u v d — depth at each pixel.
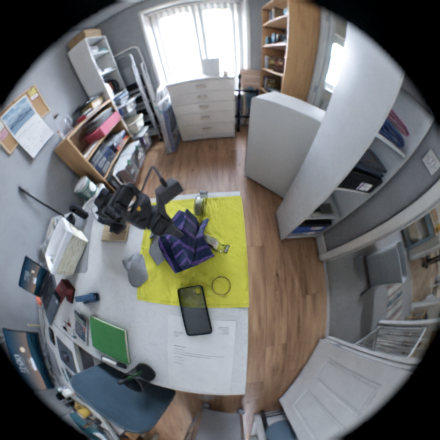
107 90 0.696
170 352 0.316
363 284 0.862
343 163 0.361
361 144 0.239
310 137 0.647
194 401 0.606
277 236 1.180
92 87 0.566
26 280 0.255
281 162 0.992
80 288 0.408
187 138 1.776
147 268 0.430
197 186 1.460
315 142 0.509
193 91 1.098
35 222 0.464
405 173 0.180
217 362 0.297
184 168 1.591
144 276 0.410
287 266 1.072
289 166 0.965
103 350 0.288
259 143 0.987
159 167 1.653
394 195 0.285
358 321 0.717
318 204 0.592
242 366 0.285
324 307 0.878
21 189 0.282
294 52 0.363
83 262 0.453
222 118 1.469
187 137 1.759
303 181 0.711
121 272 0.430
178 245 0.431
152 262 0.437
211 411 0.483
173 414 0.491
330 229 0.915
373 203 0.452
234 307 0.365
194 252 0.386
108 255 0.459
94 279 0.423
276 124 0.744
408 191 0.185
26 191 0.335
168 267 0.427
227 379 0.267
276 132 0.800
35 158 0.359
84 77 0.392
